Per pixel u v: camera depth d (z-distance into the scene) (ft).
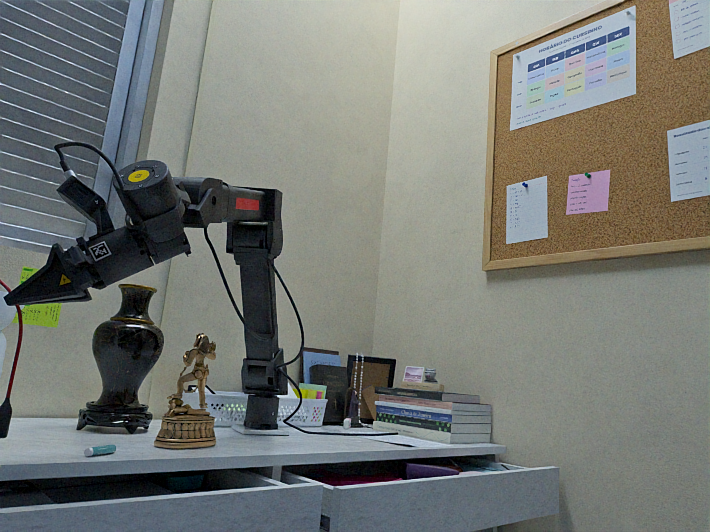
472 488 2.901
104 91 4.005
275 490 2.171
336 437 3.477
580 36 4.099
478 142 4.675
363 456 2.921
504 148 4.407
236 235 3.065
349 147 5.141
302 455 2.646
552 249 3.915
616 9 3.929
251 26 4.483
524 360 3.948
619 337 3.495
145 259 2.075
